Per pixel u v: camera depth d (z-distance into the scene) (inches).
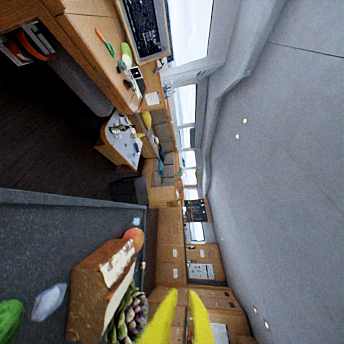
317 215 24.76
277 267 39.10
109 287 7.37
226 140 71.17
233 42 40.01
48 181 32.15
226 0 33.58
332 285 23.55
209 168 125.31
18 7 14.19
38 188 29.82
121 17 31.27
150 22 31.20
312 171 24.67
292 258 32.59
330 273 23.64
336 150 20.34
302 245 29.08
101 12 23.25
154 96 52.98
